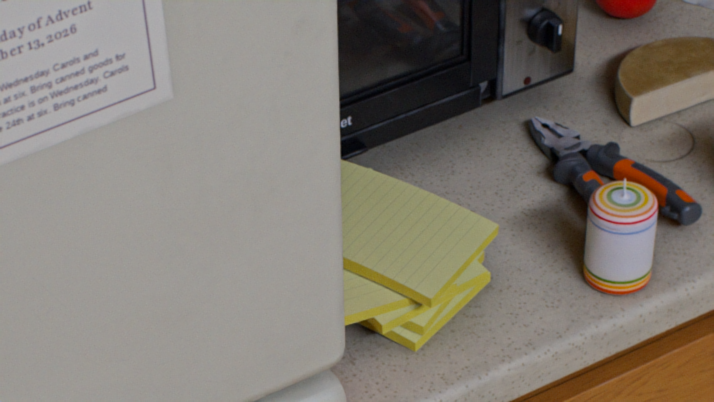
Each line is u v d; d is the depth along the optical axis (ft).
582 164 5.277
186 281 3.197
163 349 3.256
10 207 2.924
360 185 5.036
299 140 3.154
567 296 4.983
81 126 2.907
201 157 3.066
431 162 5.434
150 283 3.158
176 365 3.293
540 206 5.268
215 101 3.017
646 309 4.956
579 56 5.808
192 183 3.086
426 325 4.831
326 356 3.478
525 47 5.445
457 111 5.440
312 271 3.339
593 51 5.825
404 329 4.855
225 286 3.250
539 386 4.892
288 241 3.268
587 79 5.716
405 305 4.808
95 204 3.006
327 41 3.072
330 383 3.573
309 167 3.199
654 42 5.687
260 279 3.284
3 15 2.729
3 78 2.787
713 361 5.260
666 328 5.037
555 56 5.528
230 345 3.334
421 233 4.901
